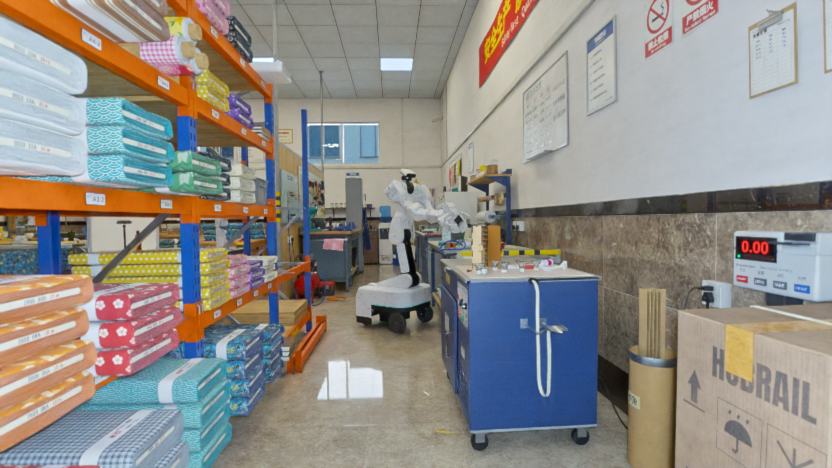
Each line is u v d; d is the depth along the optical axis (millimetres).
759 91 1263
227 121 1872
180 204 1442
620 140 2104
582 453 1711
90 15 946
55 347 743
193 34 1317
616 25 2108
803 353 487
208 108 1675
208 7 1662
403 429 1943
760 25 1242
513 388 1710
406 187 3724
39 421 681
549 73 3012
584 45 2470
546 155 3125
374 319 4145
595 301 1717
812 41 1109
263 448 1787
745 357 571
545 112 3109
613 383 2159
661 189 1786
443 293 2421
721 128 1445
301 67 7635
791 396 502
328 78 8258
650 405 1537
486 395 1704
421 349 3158
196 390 1257
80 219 8536
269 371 2026
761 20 1246
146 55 1251
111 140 898
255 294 2216
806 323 597
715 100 1469
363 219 7860
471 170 6041
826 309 683
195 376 1299
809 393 479
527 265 1967
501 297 1694
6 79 633
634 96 1971
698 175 1563
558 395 1721
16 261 3149
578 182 2595
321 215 7054
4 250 3895
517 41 3772
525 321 1700
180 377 1294
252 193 2150
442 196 5597
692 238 1575
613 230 2152
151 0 1055
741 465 577
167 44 1242
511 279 1666
